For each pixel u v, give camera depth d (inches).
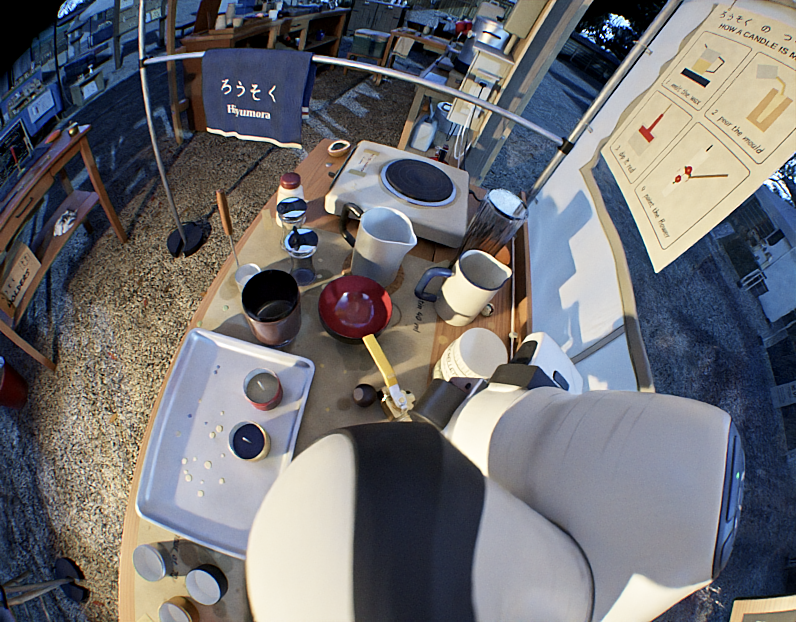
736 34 5.20
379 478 2.77
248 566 2.74
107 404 33.09
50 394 27.09
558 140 27.11
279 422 16.37
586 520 4.24
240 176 61.08
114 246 42.71
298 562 2.22
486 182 90.03
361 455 3.09
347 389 18.61
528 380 7.55
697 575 2.51
